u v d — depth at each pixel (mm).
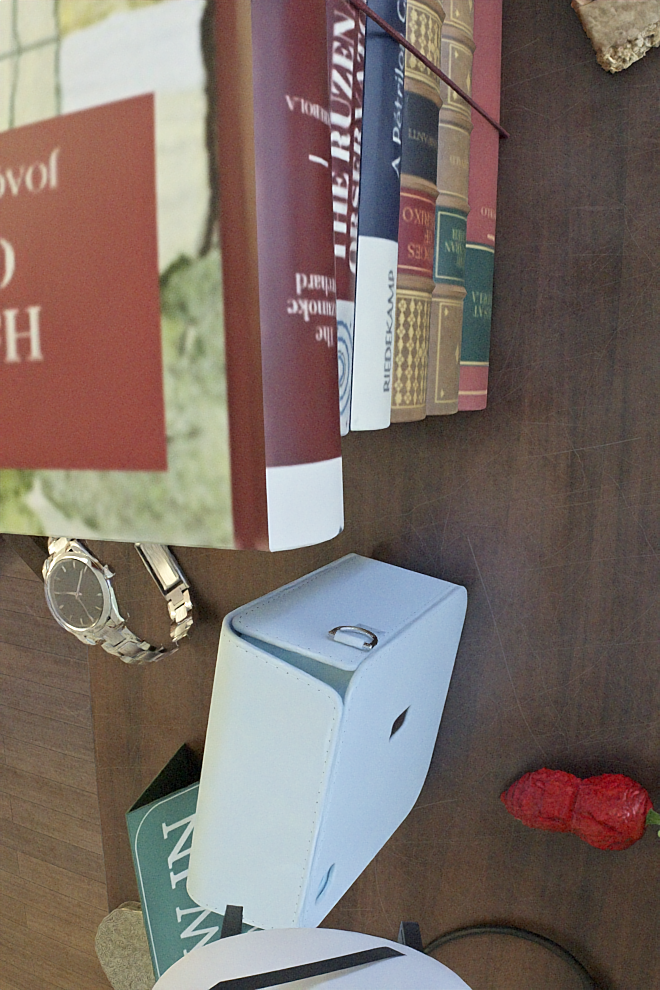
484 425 374
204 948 171
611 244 341
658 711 358
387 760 334
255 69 171
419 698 353
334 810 289
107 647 403
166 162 182
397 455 393
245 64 172
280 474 184
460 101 299
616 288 343
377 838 355
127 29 182
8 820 1667
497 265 362
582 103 336
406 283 272
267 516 184
